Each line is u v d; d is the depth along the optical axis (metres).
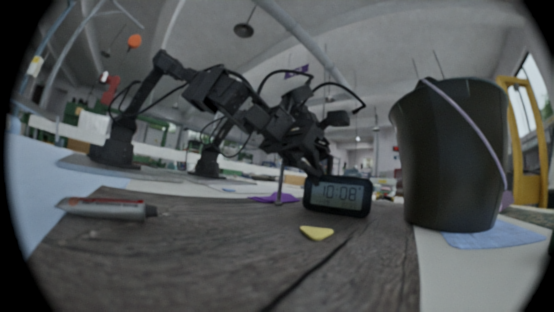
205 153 0.758
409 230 0.189
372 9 1.737
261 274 0.088
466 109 0.132
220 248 0.114
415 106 0.215
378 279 0.080
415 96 0.209
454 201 0.148
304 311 0.055
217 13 2.275
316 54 2.454
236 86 0.206
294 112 0.402
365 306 0.055
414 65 2.659
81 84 3.121
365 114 6.536
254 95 0.234
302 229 0.188
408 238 0.156
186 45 3.160
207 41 3.130
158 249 0.080
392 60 3.027
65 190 0.063
